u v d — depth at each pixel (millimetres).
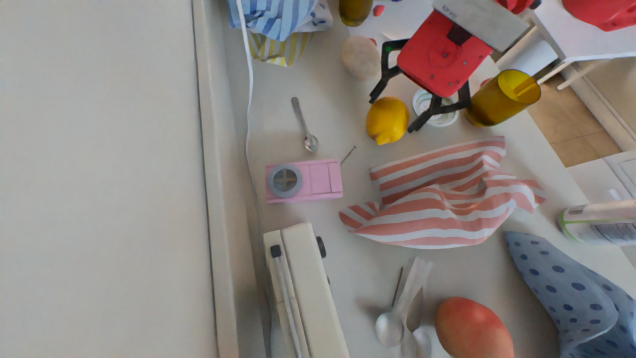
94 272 95
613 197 1014
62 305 81
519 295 301
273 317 274
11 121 78
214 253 209
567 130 1528
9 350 65
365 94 411
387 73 304
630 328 236
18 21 87
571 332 248
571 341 242
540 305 298
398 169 327
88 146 106
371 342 273
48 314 76
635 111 1405
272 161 353
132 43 160
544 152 385
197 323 165
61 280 82
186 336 149
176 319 142
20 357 67
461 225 260
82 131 104
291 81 413
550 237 332
